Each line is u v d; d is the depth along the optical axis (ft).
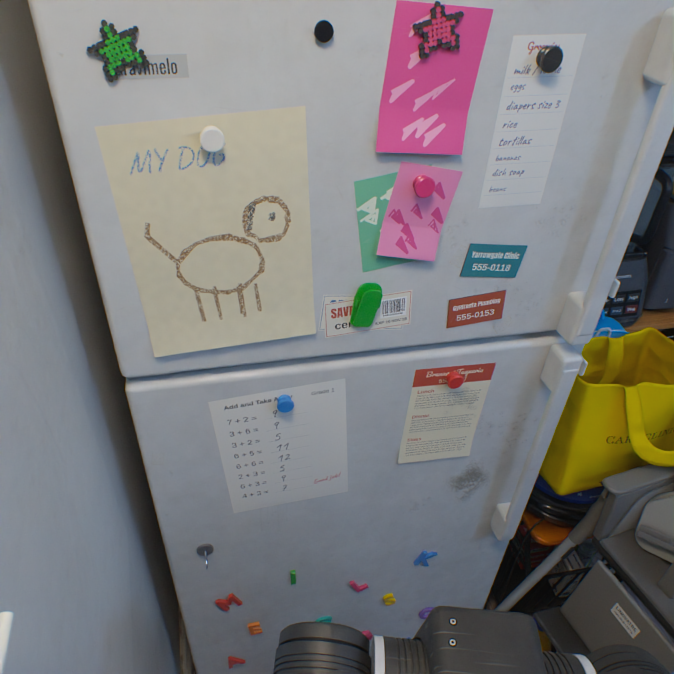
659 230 4.762
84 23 1.882
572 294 2.958
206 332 2.692
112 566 2.894
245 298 2.635
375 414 3.271
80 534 2.365
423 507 3.922
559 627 4.705
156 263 2.446
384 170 2.387
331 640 1.900
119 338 2.642
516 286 2.895
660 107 2.281
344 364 3.011
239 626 4.433
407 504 3.866
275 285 2.623
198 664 4.682
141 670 3.335
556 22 2.158
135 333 2.641
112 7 1.870
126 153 2.152
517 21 2.130
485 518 4.154
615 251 2.674
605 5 2.154
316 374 3.002
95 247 2.356
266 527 3.727
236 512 3.573
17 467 1.743
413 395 3.232
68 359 2.506
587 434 4.249
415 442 3.484
